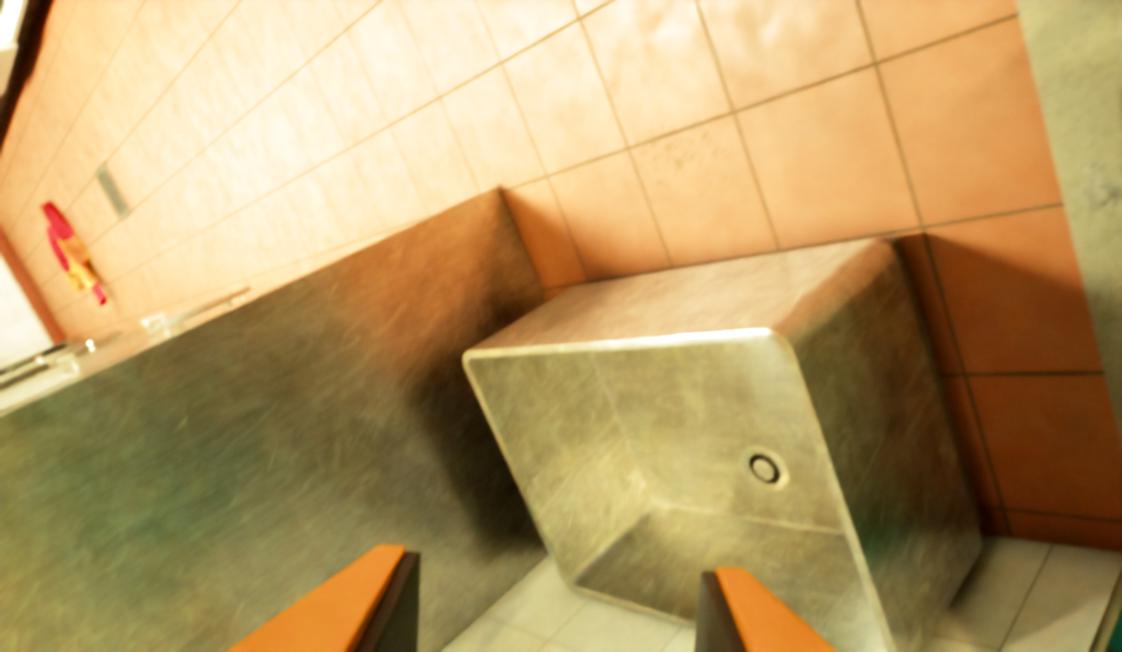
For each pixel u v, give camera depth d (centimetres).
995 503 103.5
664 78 109.5
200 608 108.5
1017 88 80.3
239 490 112.7
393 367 129.4
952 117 85.8
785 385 111.1
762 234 109.9
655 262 126.6
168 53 220.9
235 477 112.5
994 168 85.2
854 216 99.0
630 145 119.2
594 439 138.1
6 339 540.7
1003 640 89.5
